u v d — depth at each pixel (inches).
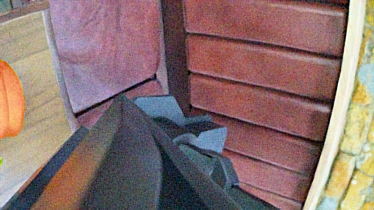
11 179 12.01
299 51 26.34
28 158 12.59
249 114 32.78
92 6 24.35
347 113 30.71
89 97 27.78
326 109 26.94
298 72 26.91
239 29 28.22
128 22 28.34
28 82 11.59
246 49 29.14
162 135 3.00
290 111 29.44
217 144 23.18
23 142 12.16
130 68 30.85
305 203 32.31
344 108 25.54
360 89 27.86
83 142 2.00
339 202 36.58
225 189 14.50
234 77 31.68
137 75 32.08
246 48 29.12
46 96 12.58
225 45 30.36
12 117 9.12
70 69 24.89
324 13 22.38
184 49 34.85
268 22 26.03
